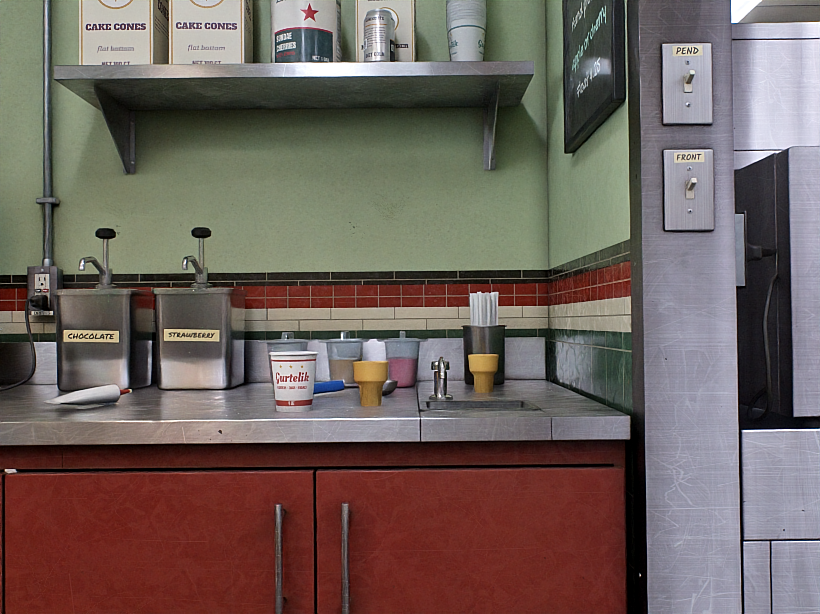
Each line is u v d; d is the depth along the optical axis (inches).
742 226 46.17
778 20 177.74
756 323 50.16
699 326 44.10
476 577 45.76
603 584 45.74
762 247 49.20
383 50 66.19
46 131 74.18
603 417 45.47
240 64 65.24
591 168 56.97
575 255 62.75
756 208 50.00
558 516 45.81
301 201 75.06
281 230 75.01
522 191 75.05
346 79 66.03
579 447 46.66
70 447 46.70
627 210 47.70
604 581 45.74
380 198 75.05
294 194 75.07
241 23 67.75
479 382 61.00
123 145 73.25
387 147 75.14
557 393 59.75
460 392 61.39
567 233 65.83
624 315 48.30
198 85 67.29
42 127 75.21
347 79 66.03
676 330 44.10
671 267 44.16
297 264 74.96
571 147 60.87
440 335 74.75
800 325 45.55
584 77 56.59
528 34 75.31
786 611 44.92
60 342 65.67
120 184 75.11
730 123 44.30
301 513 45.83
